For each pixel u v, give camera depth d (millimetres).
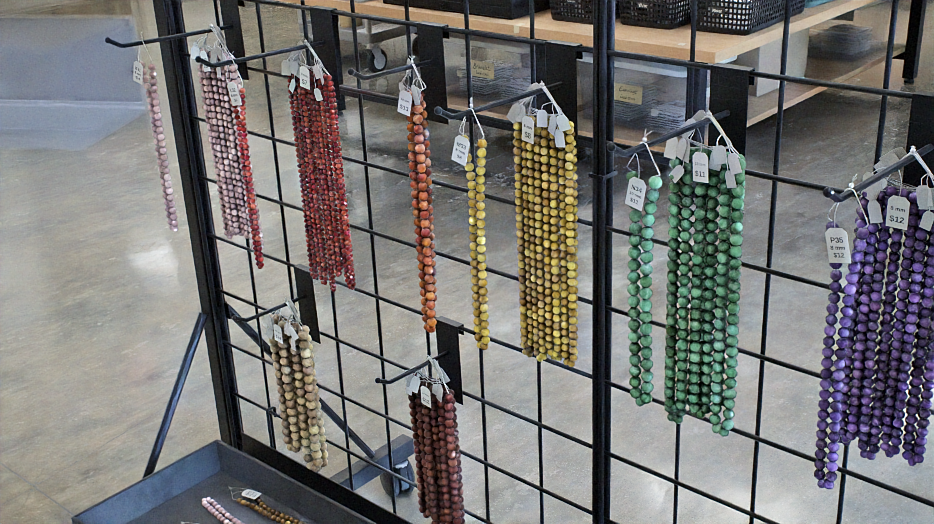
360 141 3674
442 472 1170
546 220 958
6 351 2393
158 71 4699
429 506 1215
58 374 2288
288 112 4034
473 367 2238
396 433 2025
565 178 935
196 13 5863
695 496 1813
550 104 956
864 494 1801
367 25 4372
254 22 5582
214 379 1498
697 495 1816
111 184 3377
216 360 1478
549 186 947
